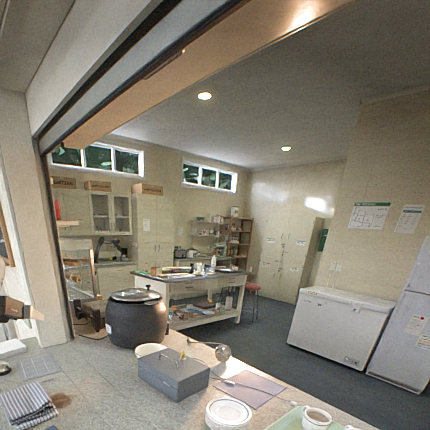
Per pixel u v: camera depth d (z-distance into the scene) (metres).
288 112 3.081
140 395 0.979
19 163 0.932
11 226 1.052
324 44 1.869
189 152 4.991
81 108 0.638
